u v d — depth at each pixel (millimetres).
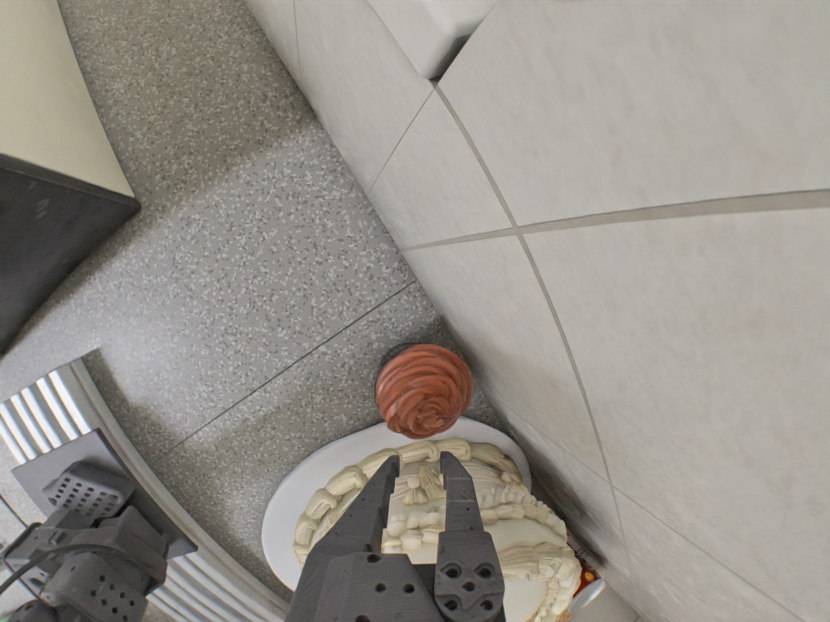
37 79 77
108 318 165
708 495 58
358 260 220
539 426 178
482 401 268
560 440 157
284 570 216
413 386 177
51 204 90
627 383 75
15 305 112
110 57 134
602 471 124
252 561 218
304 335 214
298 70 163
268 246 199
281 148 192
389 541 148
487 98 61
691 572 81
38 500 117
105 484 130
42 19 80
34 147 72
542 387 137
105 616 63
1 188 58
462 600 56
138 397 177
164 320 180
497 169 75
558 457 179
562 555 154
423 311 240
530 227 78
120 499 131
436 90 73
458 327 213
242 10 163
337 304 219
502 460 262
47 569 72
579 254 67
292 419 218
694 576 80
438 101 76
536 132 56
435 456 231
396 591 60
